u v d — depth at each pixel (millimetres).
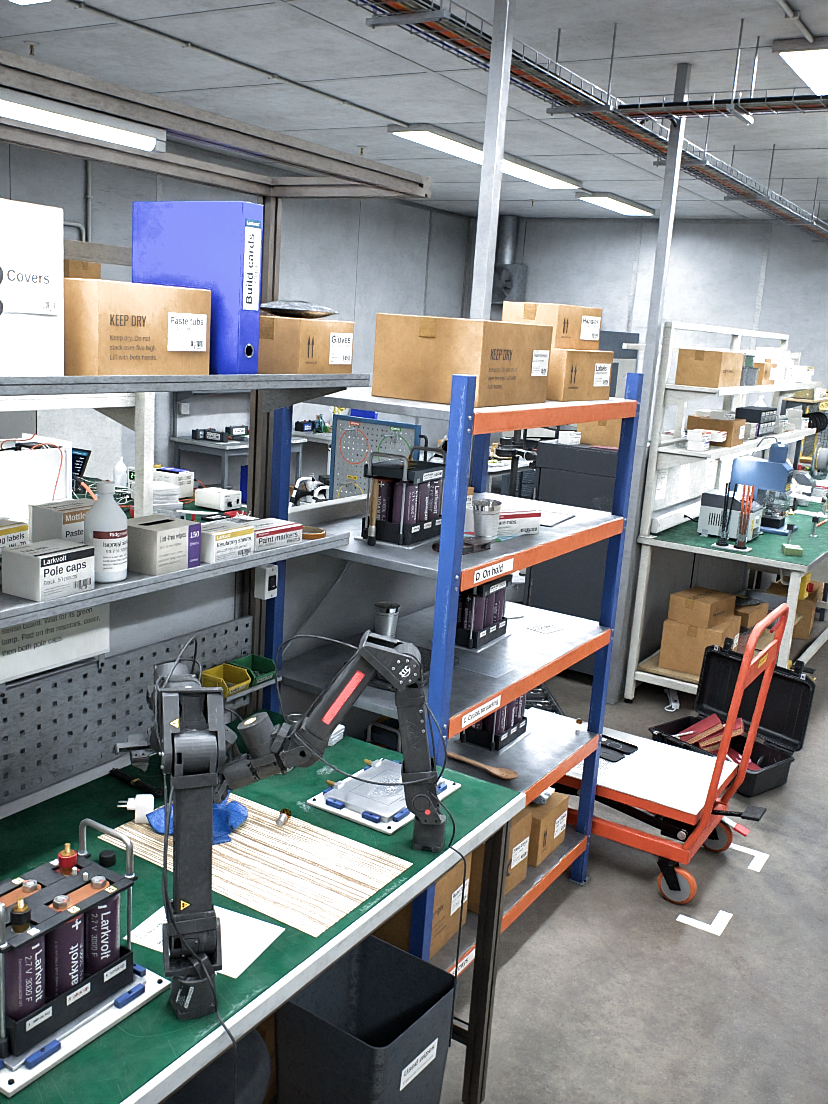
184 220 1920
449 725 2424
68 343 1687
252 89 5704
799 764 4589
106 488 1806
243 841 1955
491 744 3132
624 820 3941
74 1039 1388
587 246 10899
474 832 2058
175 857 1453
